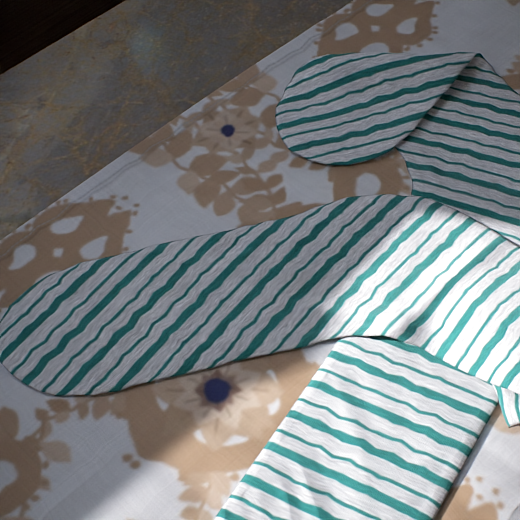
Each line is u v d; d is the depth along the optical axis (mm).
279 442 490
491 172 586
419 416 496
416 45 655
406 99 617
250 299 540
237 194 587
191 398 509
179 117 625
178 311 537
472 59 636
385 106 616
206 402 507
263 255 557
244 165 600
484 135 603
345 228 566
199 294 543
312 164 598
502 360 497
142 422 502
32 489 483
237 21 677
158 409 506
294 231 566
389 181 588
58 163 607
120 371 517
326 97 625
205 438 495
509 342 502
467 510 469
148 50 663
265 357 521
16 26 1030
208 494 478
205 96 636
